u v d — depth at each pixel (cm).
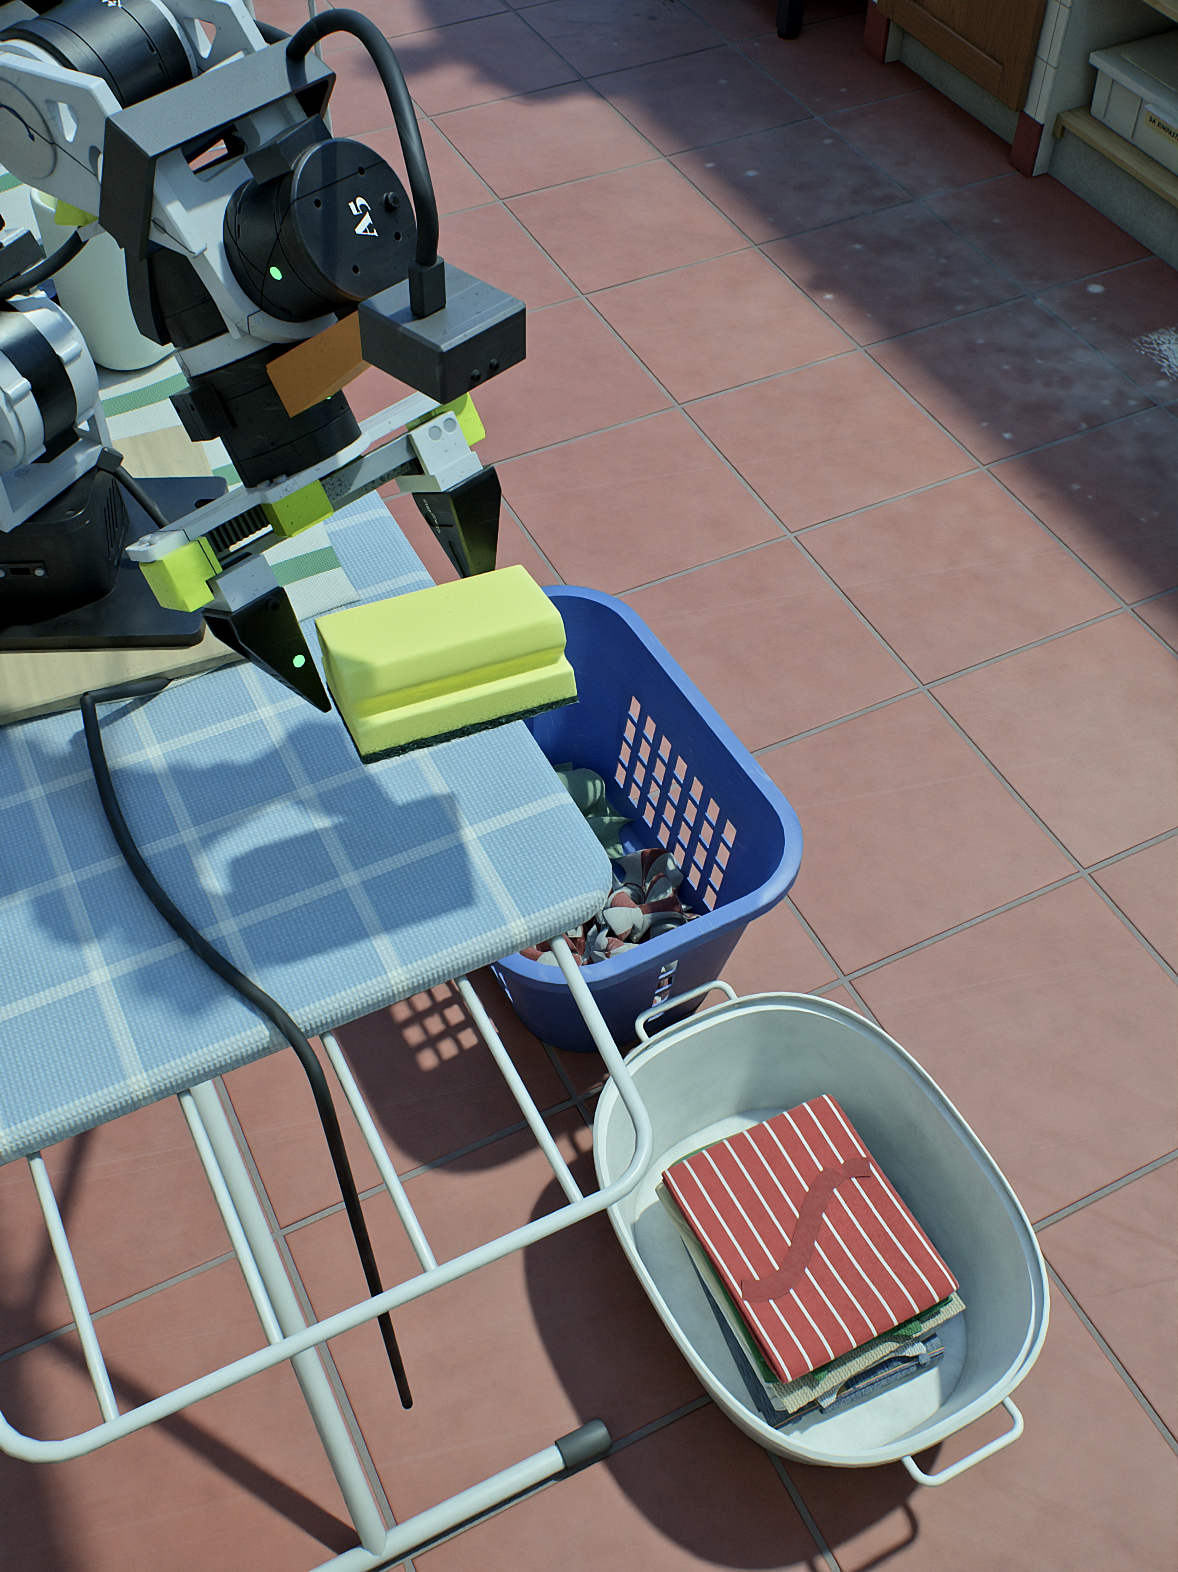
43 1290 151.8
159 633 81.9
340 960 71.3
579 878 74.3
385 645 64.6
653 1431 143.4
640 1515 138.7
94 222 60.8
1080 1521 138.3
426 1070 167.0
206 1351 148.0
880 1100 155.1
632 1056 149.8
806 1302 139.9
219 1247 154.5
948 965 175.3
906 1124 152.9
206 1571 135.9
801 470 230.3
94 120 54.0
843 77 306.3
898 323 253.8
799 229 271.7
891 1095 153.4
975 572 216.3
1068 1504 139.2
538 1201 157.6
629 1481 140.5
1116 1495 139.7
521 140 291.2
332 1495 139.8
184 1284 152.2
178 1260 153.7
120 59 56.5
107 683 80.9
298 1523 138.3
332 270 55.4
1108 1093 165.1
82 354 75.5
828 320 254.6
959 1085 165.8
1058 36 263.3
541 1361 147.4
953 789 191.6
